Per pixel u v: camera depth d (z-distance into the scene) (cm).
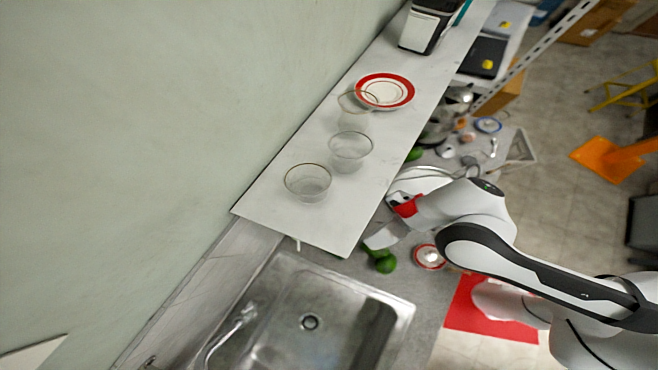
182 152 20.4
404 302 70.8
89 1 10.6
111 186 16.4
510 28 110.6
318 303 86.0
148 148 17.3
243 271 59.6
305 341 81.2
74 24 10.5
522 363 135.5
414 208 46.3
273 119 31.3
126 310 26.1
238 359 68.3
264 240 60.9
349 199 34.8
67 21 10.3
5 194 11.7
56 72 10.9
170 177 20.8
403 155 37.9
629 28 248.1
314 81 36.0
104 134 14.1
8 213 12.2
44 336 18.4
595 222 169.1
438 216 44.0
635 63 235.7
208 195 27.8
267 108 28.5
